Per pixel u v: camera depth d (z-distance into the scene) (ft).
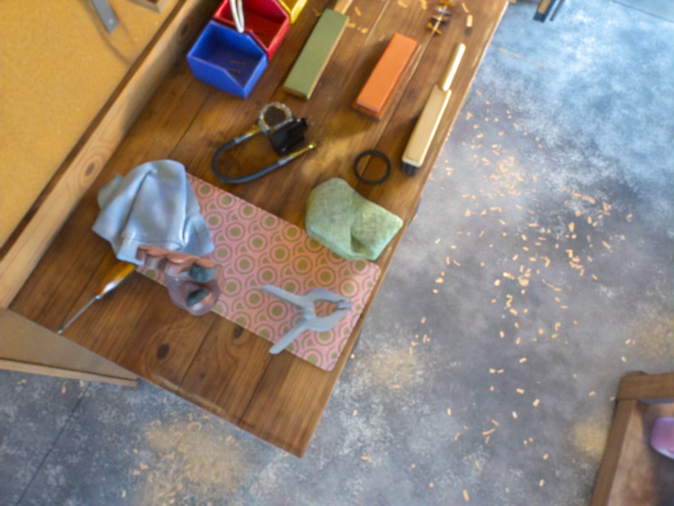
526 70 7.379
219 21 3.600
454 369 6.005
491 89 7.268
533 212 6.662
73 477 5.590
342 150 3.531
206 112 3.618
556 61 7.435
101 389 5.892
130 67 3.385
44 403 5.836
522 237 6.548
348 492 5.570
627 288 6.344
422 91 3.693
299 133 3.447
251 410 2.974
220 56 3.758
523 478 5.634
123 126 3.483
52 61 2.748
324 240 3.233
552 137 7.026
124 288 3.201
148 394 5.879
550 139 7.015
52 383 5.907
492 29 3.877
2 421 5.769
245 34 3.541
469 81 3.723
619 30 7.627
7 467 5.616
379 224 3.187
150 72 3.512
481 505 5.543
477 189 6.760
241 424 2.947
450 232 6.560
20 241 3.013
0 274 2.973
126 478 5.593
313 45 3.746
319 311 3.155
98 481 5.580
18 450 5.673
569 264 6.437
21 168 2.862
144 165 3.412
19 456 5.653
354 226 3.212
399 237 3.327
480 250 6.485
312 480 5.605
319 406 2.984
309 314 3.029
